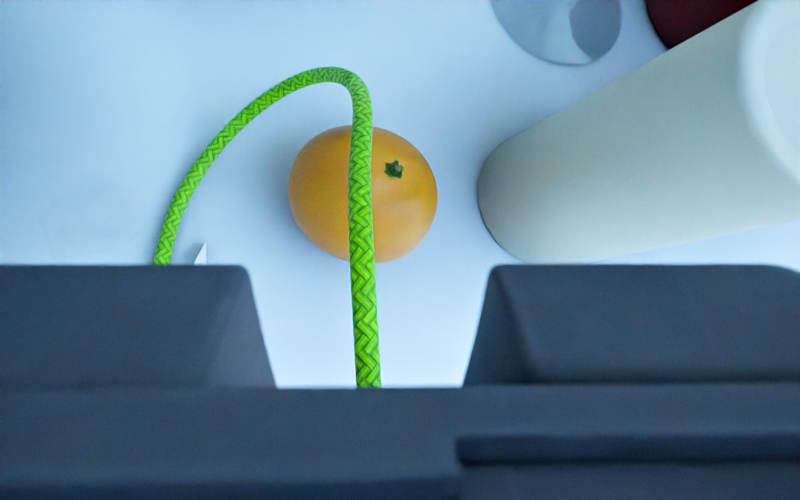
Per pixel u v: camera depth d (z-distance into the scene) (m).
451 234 0.270
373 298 0.138
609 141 0.203
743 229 0.198
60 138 0.224
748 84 0.160
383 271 0.257
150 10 0.242
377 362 0.136
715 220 0.192
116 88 0.233
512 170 0.253
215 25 0.249
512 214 0.256
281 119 0.253
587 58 0.311
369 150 0.160
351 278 0.139
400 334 0.255
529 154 0.243
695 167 0.179
